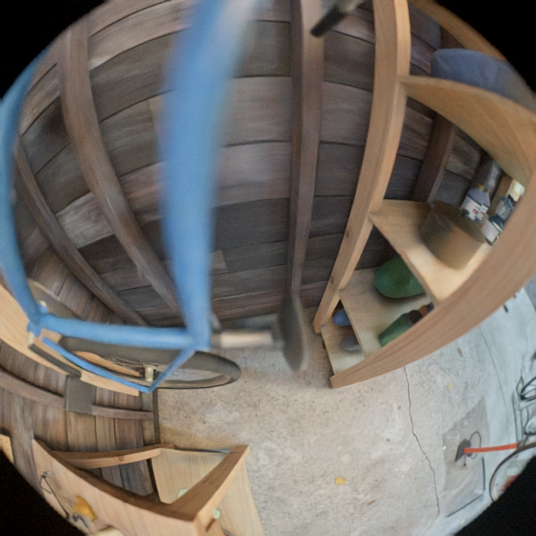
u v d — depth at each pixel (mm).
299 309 251
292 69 261
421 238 392
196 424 809
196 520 80
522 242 74
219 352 1137
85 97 134
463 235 252
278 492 514
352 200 645
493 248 131
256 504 448
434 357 959
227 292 965
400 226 424
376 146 341
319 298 1208
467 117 138
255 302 1093
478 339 930
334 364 934
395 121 254
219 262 784
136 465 436
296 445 732
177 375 1015
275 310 1222
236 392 963
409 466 468
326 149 475
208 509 144
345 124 408
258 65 251
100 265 626
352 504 377
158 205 518
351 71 260
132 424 622
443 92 106
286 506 434
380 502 327
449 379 806
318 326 1120
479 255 351
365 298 736
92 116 197
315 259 891
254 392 964
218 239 687
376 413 800
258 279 925
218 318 1180
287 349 297
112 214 396
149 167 412
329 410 863
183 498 161
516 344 671
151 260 618
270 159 485
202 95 52
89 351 235
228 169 487
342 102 349
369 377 544
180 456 548
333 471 586
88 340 238
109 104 209
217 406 899
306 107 301
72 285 531
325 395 929
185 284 149
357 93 320
